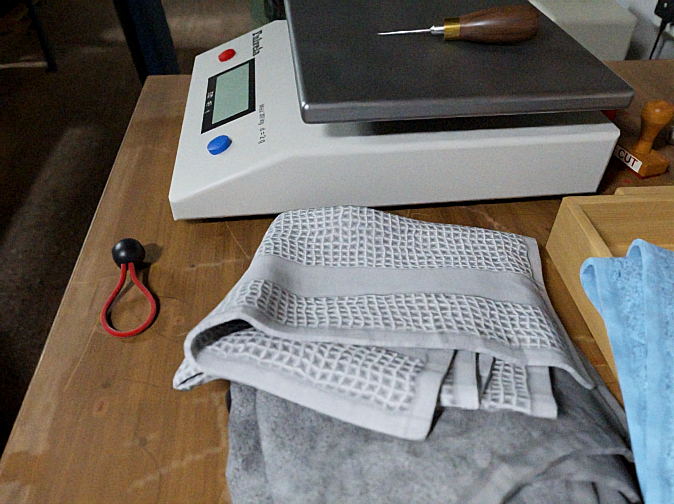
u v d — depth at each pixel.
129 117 2.391
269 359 0.260
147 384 0.327
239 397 0.284
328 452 0.246
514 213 0.459
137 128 0.560
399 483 0.222
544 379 0.273
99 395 0.321
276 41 0.560
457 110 0.385
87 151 2.174
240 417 0.280
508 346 0.292
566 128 0.429
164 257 0.412
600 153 0.433
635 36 0.989
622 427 0.296
